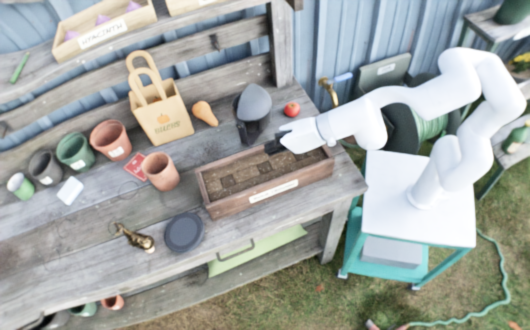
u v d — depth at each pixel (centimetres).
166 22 75.7
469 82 61.9
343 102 177.0
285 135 81.3
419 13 143.0
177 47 103.1
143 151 115.7
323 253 156.4
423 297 156.7
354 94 165.2
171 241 91.8
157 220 98.9
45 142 109.4
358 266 150.5
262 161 98.3
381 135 77.0
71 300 86.6
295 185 97.8
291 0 86.9
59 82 104.0
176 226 94.2
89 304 136.5
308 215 106.4
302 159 97.8
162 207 101.4
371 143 78.1
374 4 130.5
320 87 156.2
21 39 85.4
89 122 112.3
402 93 73.2
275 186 93.5
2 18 81.0
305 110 120.0
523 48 200.6
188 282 150.3
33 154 110.5
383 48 154.7
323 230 139.1
